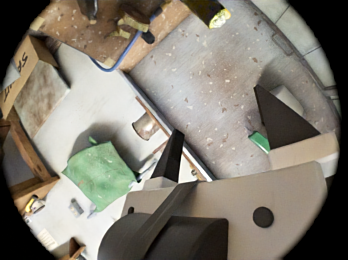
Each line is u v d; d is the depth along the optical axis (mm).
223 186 58
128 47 497
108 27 383
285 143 65
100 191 851
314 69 497
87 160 840
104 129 943
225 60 586
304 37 436
